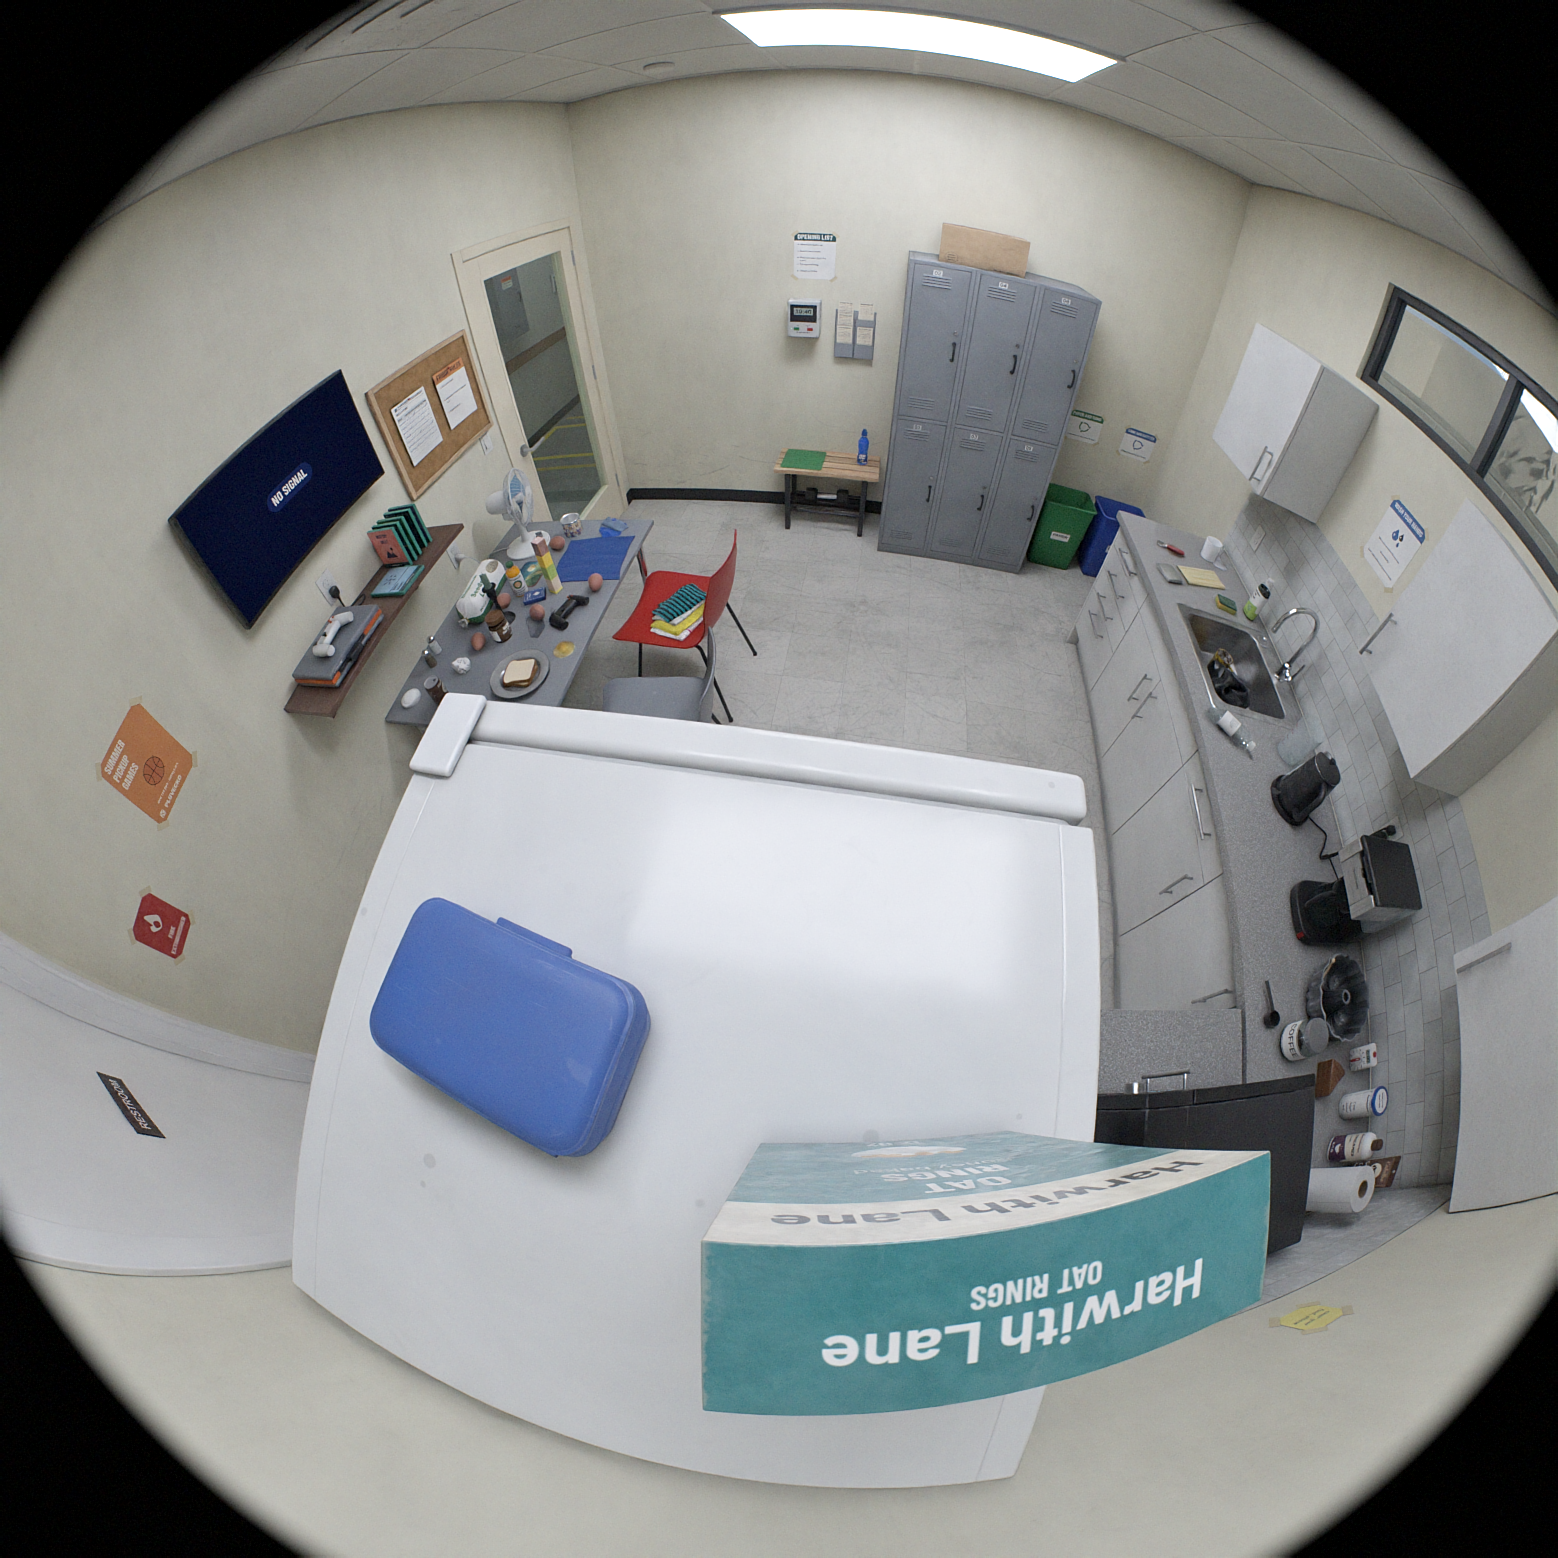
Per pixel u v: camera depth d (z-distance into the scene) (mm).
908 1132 367
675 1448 221
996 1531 124
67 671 437
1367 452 977
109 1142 223
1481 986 473
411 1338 243
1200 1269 102
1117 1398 300
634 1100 377
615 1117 360
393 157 590
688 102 1147
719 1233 126
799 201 1703
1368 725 1193
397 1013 330
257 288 531
